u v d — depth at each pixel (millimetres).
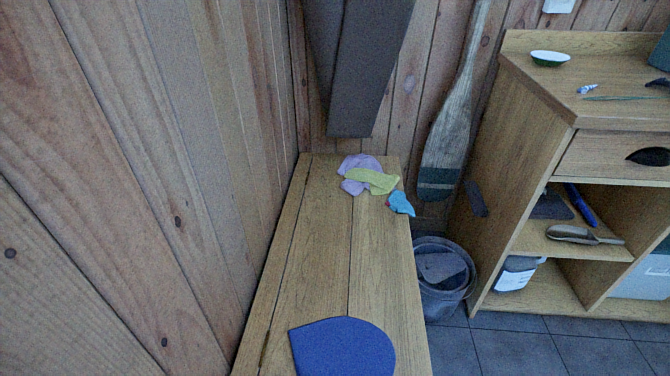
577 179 792
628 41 996
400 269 867
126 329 358
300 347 688
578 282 1201
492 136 1100
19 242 238
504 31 1017
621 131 699
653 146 716
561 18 988
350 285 825
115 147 328
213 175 560
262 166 856
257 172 814
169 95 420
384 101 1203
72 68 274
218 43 553
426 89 1162
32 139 243
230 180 639
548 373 1076
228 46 595
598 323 1221
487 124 1147
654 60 922
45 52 250
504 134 1012
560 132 735
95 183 305
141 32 358
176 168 442
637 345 1154
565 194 1214
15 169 232
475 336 1176
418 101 1193
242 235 726
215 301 596
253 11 722
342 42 975
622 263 1012
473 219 1232
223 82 581
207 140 531
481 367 1090
